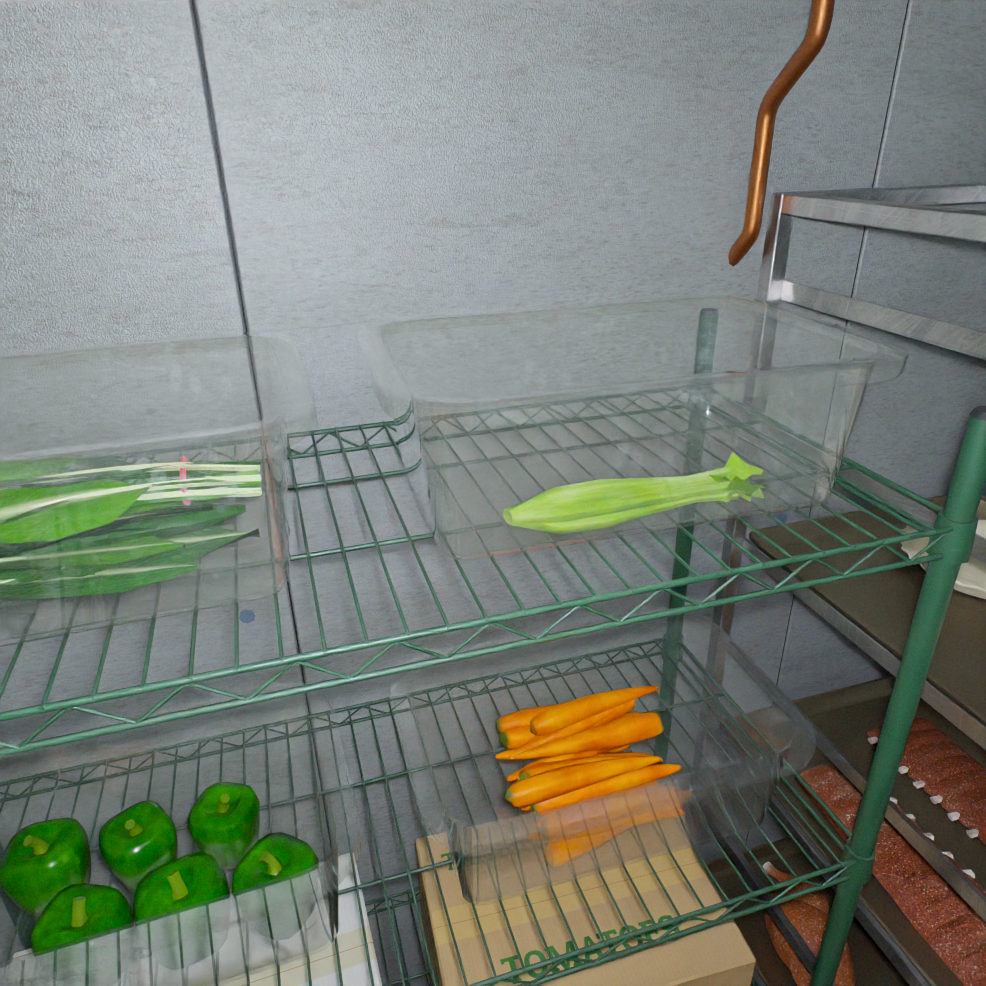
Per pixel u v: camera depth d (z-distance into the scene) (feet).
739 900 2.699
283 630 3.440
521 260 3.045
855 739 4.413
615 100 2.892
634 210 3.100
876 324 2.788
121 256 2.613
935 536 2.249
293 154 2.640
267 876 2.517
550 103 2.825
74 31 2.319
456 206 2.880
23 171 2.429
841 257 3.496
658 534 3.868
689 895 3.423
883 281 3.624
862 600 3.447
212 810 2.774
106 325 2.690
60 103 2.383
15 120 2.367
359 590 3.471
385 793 4.057
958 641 3.161
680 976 3.096
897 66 3.191
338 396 3.055
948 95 3.309
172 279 2.692
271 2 2.437
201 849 2.754
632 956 3.175
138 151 2.499
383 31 2.565
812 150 3.225
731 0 2.865
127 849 2.617
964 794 3.946
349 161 2.703
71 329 2.662
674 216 3.163
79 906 2.373
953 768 4.079
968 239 2.312
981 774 4.066
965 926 3.283
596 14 2.743
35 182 2.450
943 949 3.251
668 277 3.274
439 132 2.752
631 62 2.850
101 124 2.438
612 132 2.939
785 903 4.662
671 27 2.841
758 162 3.045
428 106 2.705
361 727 3.816
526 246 3.027
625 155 2.993
